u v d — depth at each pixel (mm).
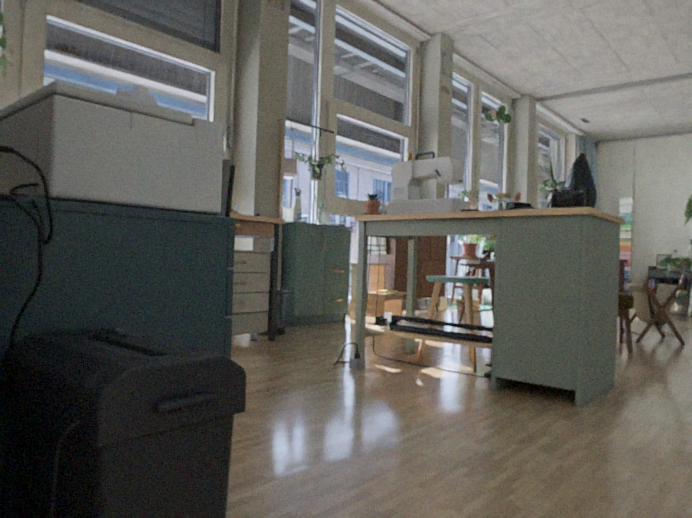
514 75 6982
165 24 3755
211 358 686
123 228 950
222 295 1119
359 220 2621
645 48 5921
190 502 677
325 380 2256
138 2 3592
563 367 1974
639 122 8950
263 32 3874
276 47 3974
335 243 4338
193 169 1077
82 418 601
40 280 775
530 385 2274
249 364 2538
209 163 1106
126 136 967
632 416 1827
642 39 5690
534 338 2049
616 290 2277
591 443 1535
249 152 3897
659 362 2917
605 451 1469
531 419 1766
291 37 6393
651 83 6880
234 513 1051
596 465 1362
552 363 2001
